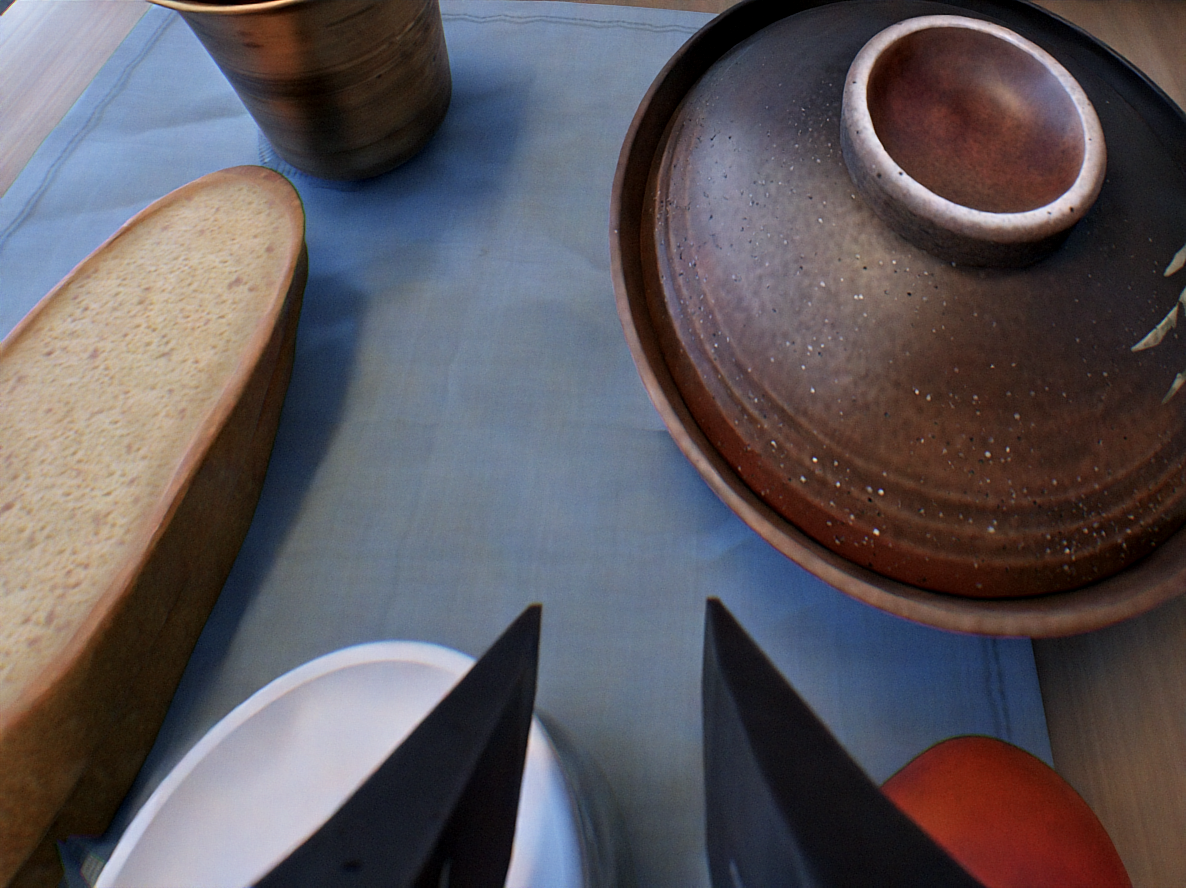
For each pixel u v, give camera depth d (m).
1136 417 0.157
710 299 0.170
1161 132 0.229
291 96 0.217
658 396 0.159
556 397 0.220
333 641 0.179
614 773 0.168
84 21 0.301
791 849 0.062
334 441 0.208
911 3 0.239
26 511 0.157
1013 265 0.164
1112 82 0.241
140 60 0.289
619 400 0.221
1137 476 0.154
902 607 0.138
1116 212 0.177
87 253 0.237
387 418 0.213
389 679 0.110
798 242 0.169
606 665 0.181
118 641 0.149
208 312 0.188
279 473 0.201
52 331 0.182
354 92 0.224
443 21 0.315
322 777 0.102
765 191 0.178
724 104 0.204
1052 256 0.167
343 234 0.249
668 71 0.220
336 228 0.250
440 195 0.261
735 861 0.076
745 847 0.073
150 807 0.098
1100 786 0.173
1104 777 0.175
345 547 0.192
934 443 0.150
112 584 0.150
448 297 0.237
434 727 0.075
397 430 0.211
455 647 0.180
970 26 0.195
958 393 0.152
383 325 0.230
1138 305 0.166
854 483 0.150
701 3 0.337
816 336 0.159
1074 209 0.161
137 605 0.152
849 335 0.158
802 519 0.152
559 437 0.213
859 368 0.155
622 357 0.229
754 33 0.237
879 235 0.167
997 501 0.148
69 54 0.289
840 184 0.175
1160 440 0.158
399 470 0.204
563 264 0.248
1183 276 0.177
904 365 0.154
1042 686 0.185
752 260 0.170
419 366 0.222
